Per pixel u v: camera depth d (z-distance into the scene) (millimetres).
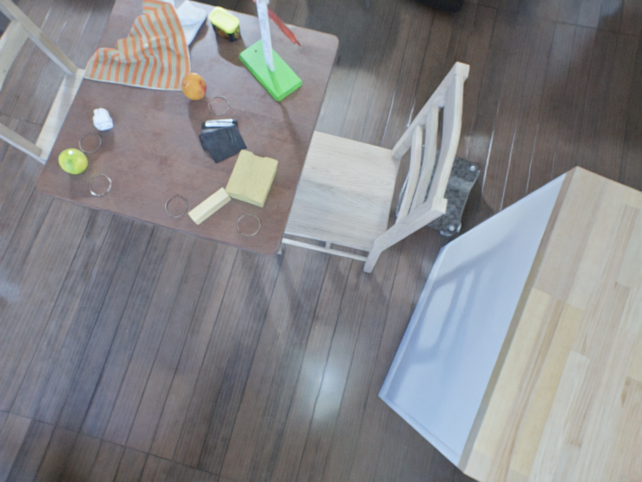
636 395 801
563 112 1963
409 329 1689
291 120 1128
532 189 1878
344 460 1628
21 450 1637
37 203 1863
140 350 1721
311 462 1626
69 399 1678
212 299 1768
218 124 1110
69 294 1772
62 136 1118
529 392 801
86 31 2062
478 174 1761
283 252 1813
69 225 1841
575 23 2070
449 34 2059
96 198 1079
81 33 2059
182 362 1711
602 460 775
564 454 777
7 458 1631
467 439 814
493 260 1128
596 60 2024
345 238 1358
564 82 1999
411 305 1762
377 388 1688
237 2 2103
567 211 882
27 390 1686
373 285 1781
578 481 767
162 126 1124
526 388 803
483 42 2049
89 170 1096
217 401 1677
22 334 1736
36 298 1769
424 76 2007
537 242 917
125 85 1152
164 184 1087
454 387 989
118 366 1707
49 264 1802
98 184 1087
